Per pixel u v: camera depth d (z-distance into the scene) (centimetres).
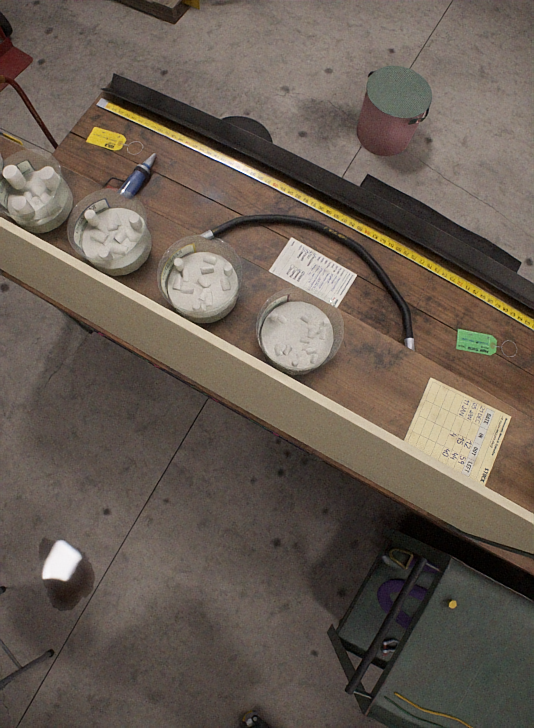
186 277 78.3
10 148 86.8
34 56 256.9
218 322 81.3
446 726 127.7
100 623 205.6
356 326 81.5
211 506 215.6
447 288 140.0
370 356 80.7
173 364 117.0
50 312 229.8
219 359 72.7
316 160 245.9
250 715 193.7
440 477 65.6
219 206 143.3
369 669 203.9
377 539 214.0
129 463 218.2
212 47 258.5
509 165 248.2
